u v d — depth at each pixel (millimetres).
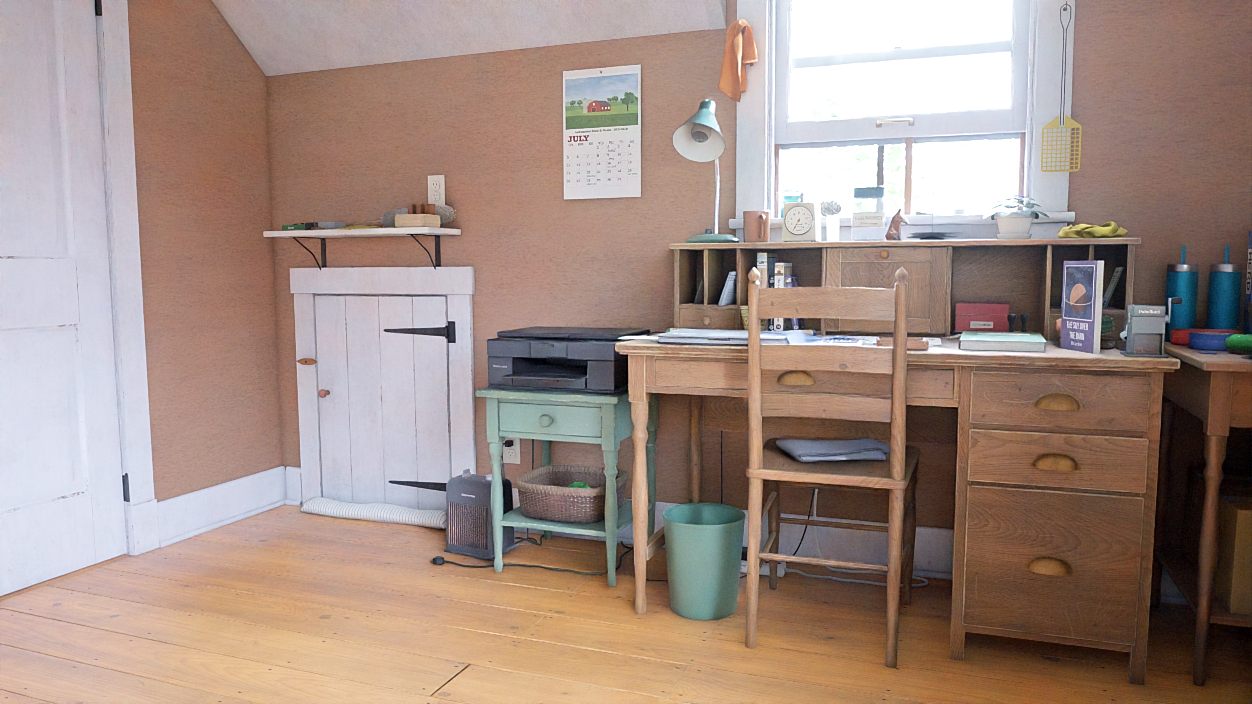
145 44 2912
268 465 3505
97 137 2763
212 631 2300
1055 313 2488
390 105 3238
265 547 3002
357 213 3334
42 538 2632
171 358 3053
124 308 2853
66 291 2683
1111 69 2410
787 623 2344
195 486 3167
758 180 2767
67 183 2680
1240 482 2178
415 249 3257
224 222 3256
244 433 3381
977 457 2033
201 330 3172
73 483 2729
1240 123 2314
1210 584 1934
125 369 2863
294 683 2010
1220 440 1899
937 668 2071
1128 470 1924
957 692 1953
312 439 3488
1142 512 1932
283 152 3431
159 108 2973
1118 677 2014
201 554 2927
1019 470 2003
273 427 3525
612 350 2545
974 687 1976
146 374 2939
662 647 2199
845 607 2452
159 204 2987
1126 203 2428
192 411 3145
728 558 2351
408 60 3193
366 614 2416
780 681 2013
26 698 1932
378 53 3197
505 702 1924
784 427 2781
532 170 3059
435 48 3117
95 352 2781
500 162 3100
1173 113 2367
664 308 2935
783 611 2427
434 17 3004
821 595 2544
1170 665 2071
